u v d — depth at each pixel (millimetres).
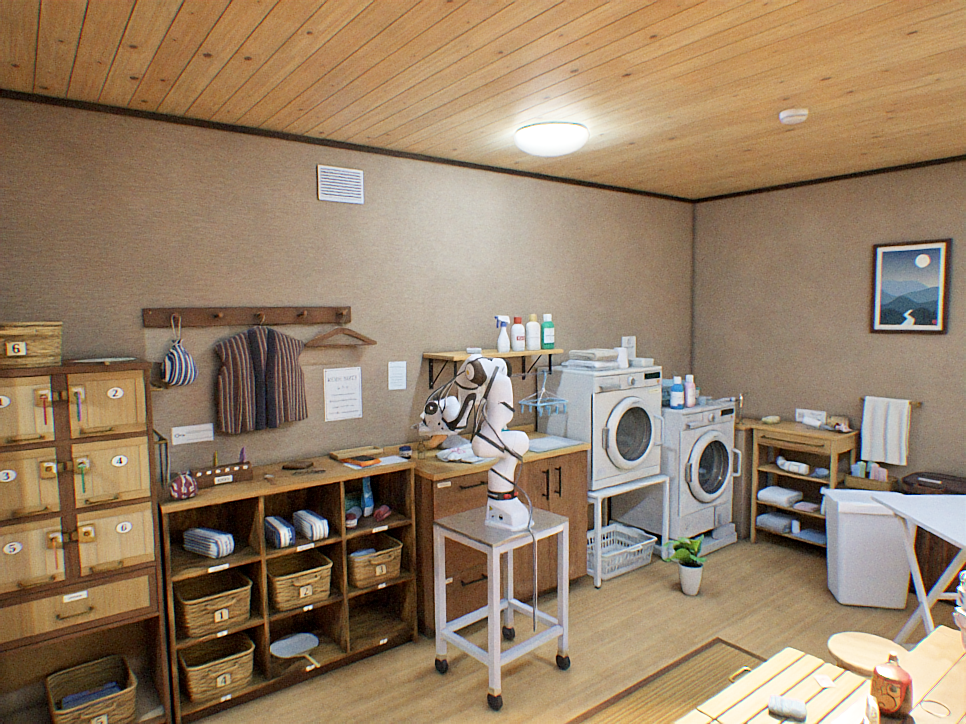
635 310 4483
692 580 3457
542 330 3627
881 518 3229
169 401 2673
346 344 3078
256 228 2850
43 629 2097
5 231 2297
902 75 2237
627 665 2805
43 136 2348
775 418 4230
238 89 2323
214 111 2564
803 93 2427
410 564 3003
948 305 3532
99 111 2445
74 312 2444
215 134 2719
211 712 2481
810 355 4178
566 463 3457
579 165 3626
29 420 2045
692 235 4841
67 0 1629
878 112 2668
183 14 1724
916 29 1861
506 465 2665
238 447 2860
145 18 1742
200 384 2745
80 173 2428
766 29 1863
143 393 2244
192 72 2143
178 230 2654
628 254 4402
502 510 2632
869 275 3856
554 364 4032
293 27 1818
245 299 2840
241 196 2802
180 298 2675
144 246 2579
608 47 1988
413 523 2971
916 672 1476
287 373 2886
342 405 3157
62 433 2101
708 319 4781
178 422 2699
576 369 3731
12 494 2028
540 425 3926
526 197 3807
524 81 2280
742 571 3791
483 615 2908
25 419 2038
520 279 3817
